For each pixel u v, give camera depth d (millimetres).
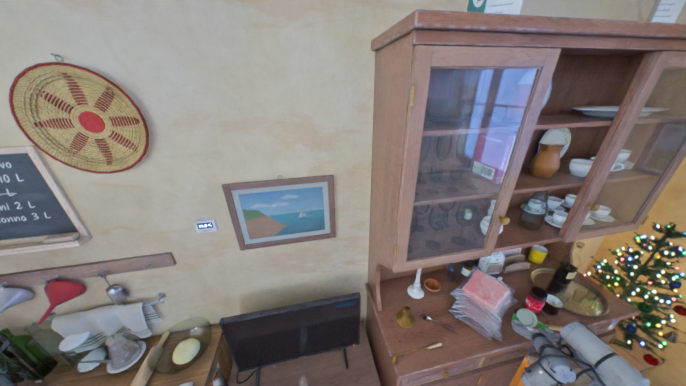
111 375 980
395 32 594
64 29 629
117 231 893
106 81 665
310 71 799
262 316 979
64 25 626
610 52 933
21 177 745
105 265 923
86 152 753
